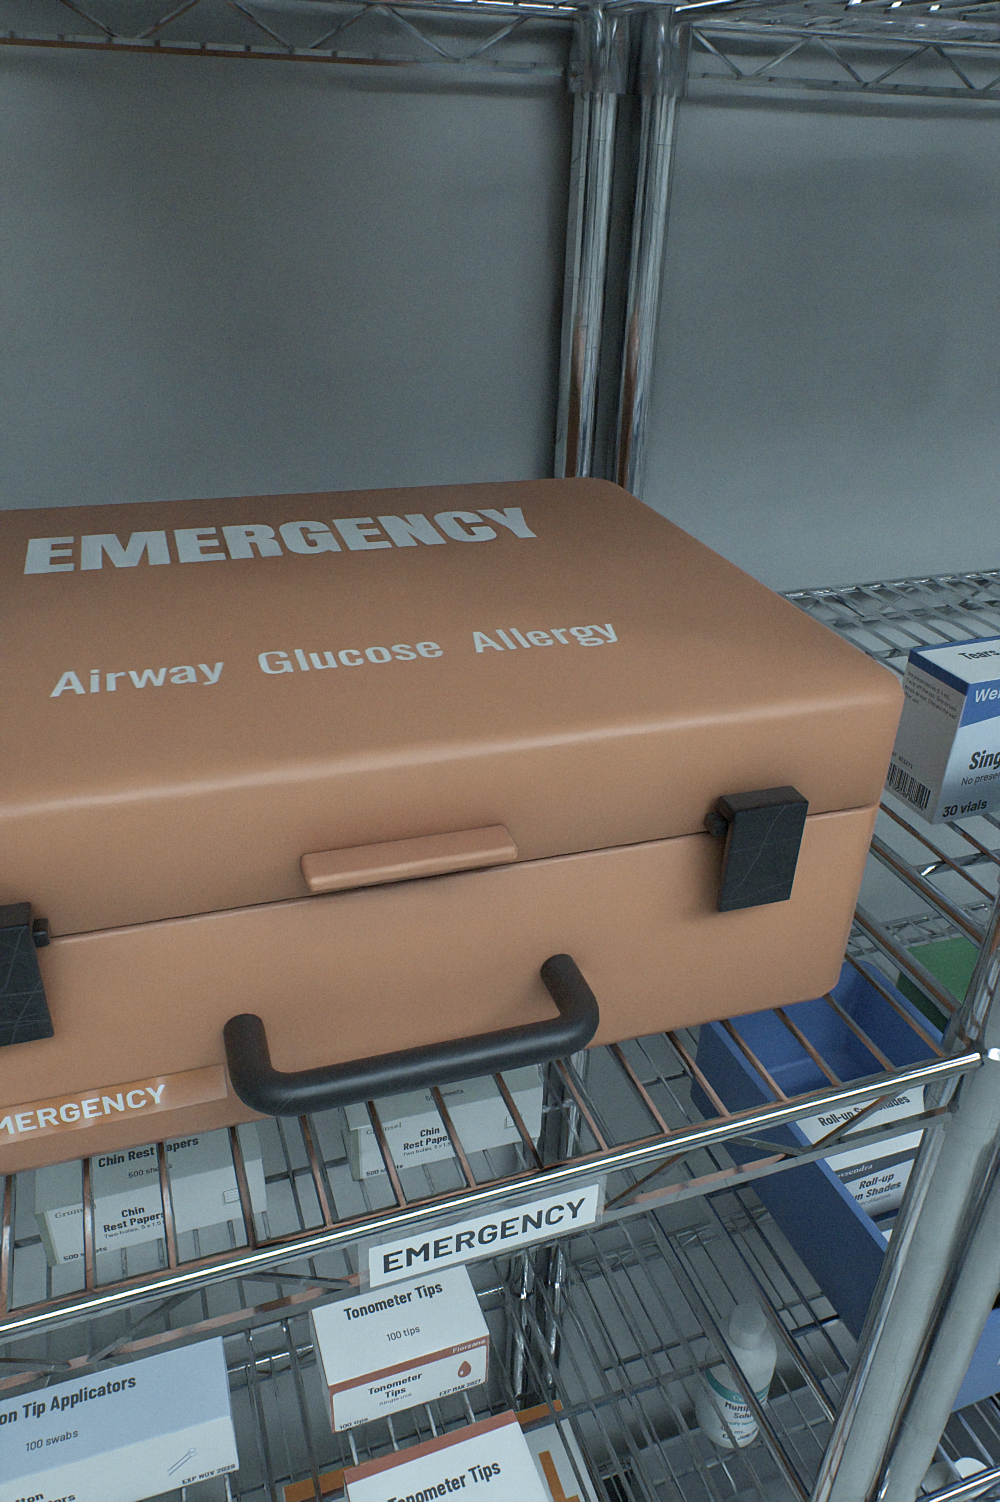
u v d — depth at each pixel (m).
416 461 0.669
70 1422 0.548
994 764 0.514
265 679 0.336
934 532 0.831
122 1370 0.572
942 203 0.706
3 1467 0.529
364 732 0.308
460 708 0.323
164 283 0.577
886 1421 0.498
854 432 0.765
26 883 0.282
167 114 0.543
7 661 0.342
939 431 0.789
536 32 0.581
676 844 0.346
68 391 0.586
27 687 0.326
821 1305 1.342
